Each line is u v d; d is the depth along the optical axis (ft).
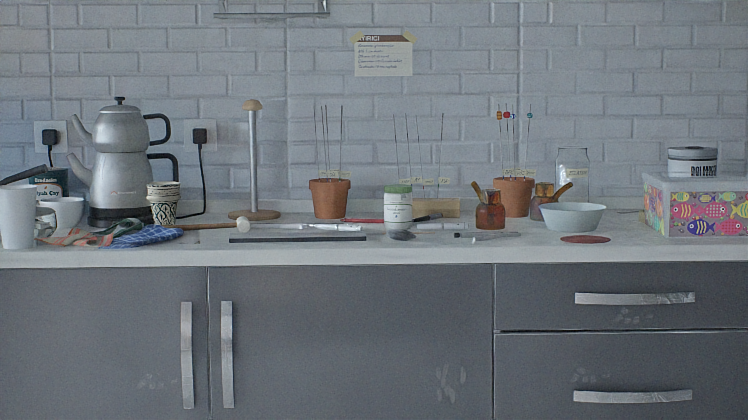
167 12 10.259
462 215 10.210
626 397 8.654
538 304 8.677
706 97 10.477
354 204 10.460
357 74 10.366
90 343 8.624
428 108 10.424
